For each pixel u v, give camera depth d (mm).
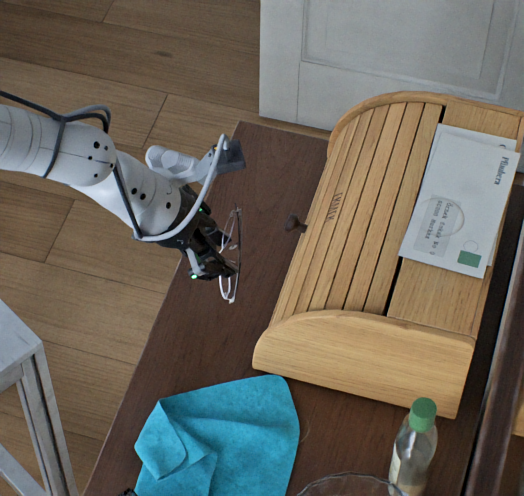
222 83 3264
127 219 1594
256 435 1678
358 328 1602
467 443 1686
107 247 2952
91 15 3413
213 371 1751
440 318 1582
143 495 1632
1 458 2471
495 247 1648
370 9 2821
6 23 3395
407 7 2786
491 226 1663
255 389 1732
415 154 1757
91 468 2615
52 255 2937
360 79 2993
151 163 1647
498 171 1720
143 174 1567
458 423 1704
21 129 1405
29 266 2918
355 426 1701
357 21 2859
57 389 2726
